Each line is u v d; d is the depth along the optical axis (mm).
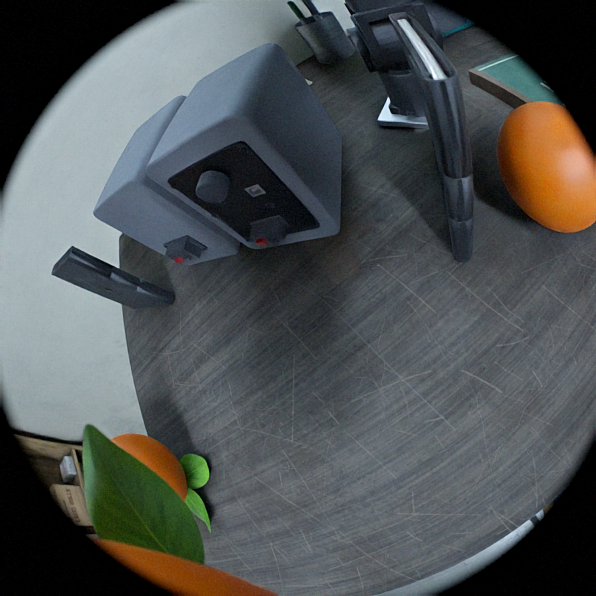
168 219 247
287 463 218
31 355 565
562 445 119
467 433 164
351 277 245
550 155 100
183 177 186
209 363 290
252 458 234
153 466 200
